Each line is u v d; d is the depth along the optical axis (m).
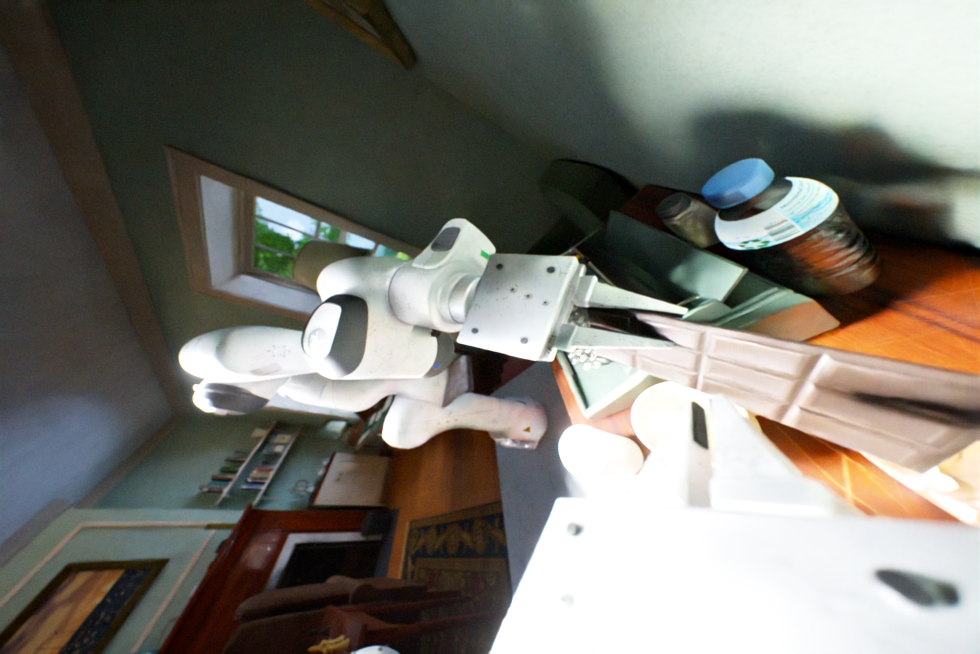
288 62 0.934
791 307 0.216
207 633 1.886
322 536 2.557
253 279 1.906
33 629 1.631
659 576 0.065
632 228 0.356
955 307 0.200
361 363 0.244
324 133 1.096
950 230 0.205
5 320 1.189
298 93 0.998
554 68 0.329
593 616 0.066
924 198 0.190
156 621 1.837
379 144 1.133
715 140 0.274
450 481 2.144
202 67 0.935
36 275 1.209
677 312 0.168
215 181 1.294
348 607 1.236
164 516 2.207
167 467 2.696
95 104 0.999
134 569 1.948
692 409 0.128
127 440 2.444
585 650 0.060
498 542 1.430
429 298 0.213
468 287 0.213
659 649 0.054
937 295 0.209
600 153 0.579
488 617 1.008
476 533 1.604
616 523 0.085
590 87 0.321
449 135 1.118
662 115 0.287
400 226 1.424
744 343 0.133
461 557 1.616
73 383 1.652
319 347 0.243
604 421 0.401
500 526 1.471
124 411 2.208
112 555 1.957
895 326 0.219
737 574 0.056
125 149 1.111
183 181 1.201
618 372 0.397
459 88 0.805
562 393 0.501
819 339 0.252
